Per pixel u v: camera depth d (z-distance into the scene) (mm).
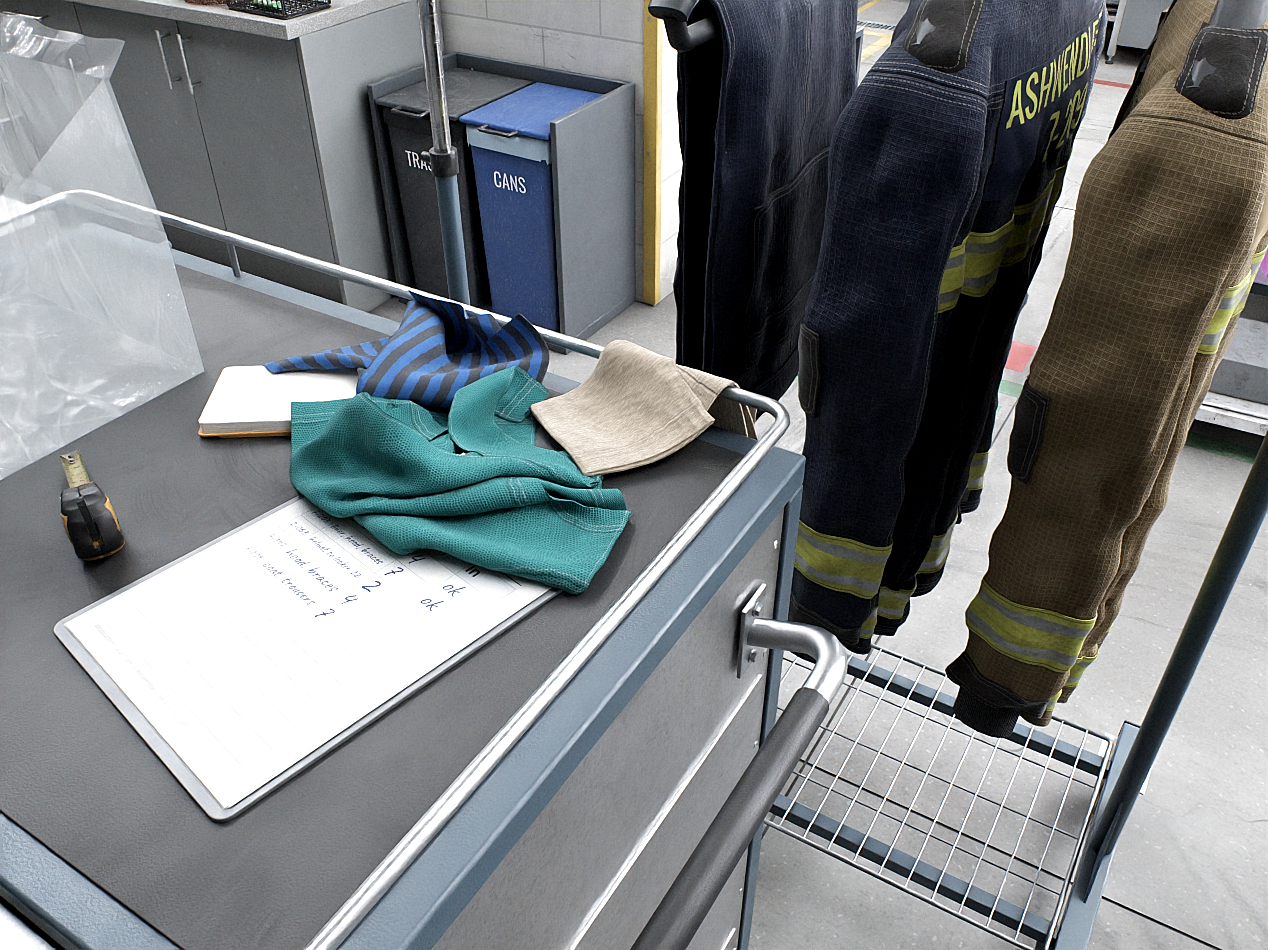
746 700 970
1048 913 1730
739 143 1137
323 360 954
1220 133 794
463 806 614
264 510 831
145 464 881
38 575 771
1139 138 819
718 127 1116
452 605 737
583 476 842
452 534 772
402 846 535
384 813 607
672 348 3206
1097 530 1003
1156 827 1858
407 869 582
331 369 970
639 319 3352
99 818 604
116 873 576
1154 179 822
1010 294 1179
